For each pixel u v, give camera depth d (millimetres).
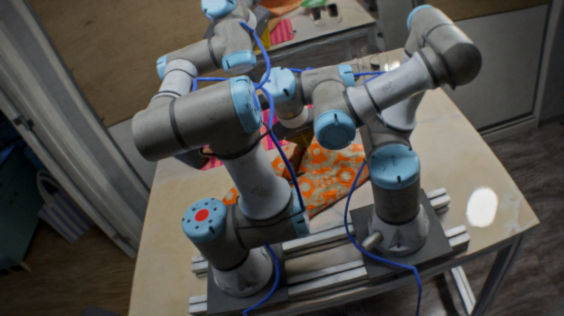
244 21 602
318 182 844
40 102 1329
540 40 1524
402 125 604
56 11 1229
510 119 1888
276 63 1512
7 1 1112
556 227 1376
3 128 2805
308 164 856
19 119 1344
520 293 1234
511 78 1689
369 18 1400
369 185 862
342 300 711
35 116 1343
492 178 748
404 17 1402
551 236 1356
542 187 1567
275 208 540
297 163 888
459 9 1413
